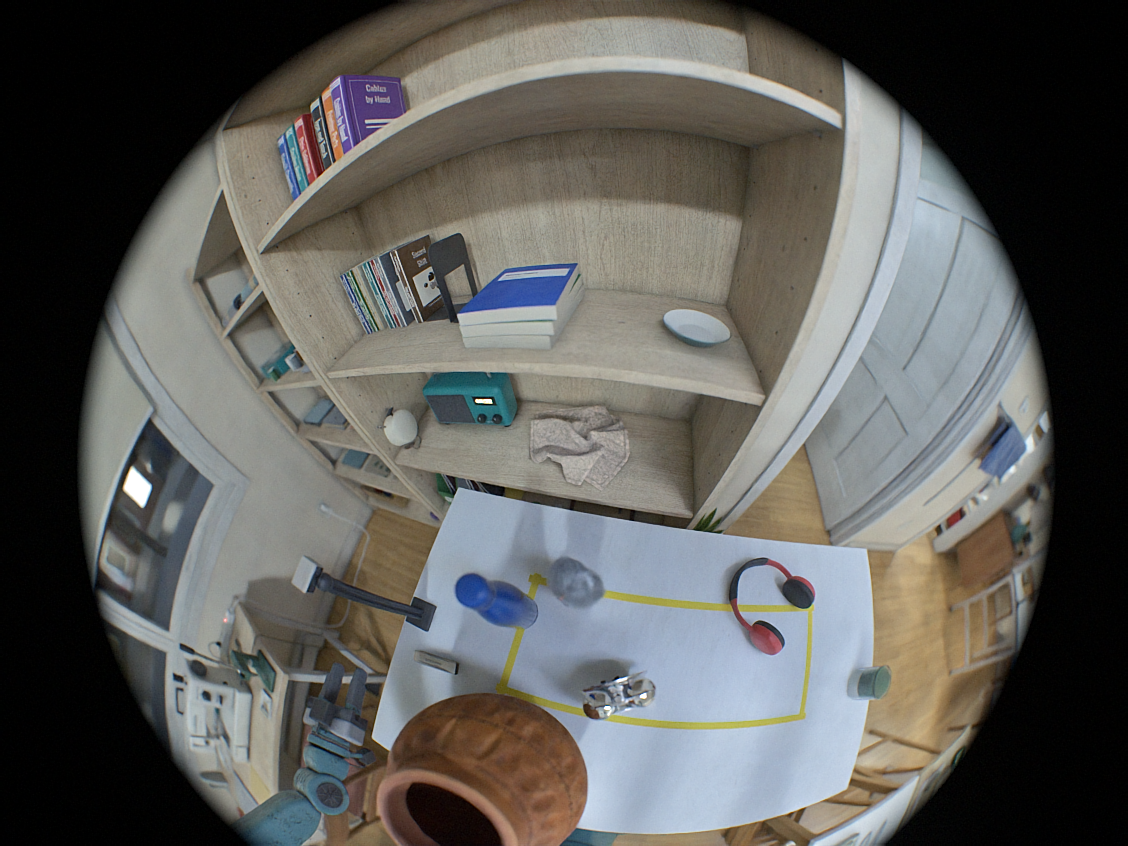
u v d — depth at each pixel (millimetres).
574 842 372
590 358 353
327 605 1168
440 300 536
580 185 330
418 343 446
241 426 643
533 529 586
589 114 164
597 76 69
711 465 510
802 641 366
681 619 449
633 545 546
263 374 711
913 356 506
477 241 453
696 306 444
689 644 420
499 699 270
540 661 431
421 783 186
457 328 456
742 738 284
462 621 480
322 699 198
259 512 771
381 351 460
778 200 173
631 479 652
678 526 715
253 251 177
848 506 1030
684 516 597
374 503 1481
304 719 162
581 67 58
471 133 182
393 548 1430
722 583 476
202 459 492
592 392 755
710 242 357
